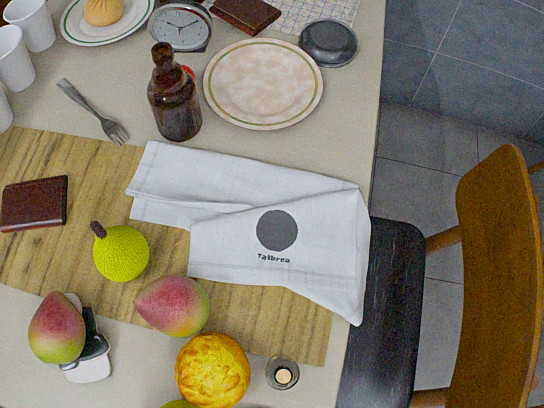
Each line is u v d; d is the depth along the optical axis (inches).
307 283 21.98
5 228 22.41
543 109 53.34
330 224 23.26
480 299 25.49
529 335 19.60
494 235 25.20
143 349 21.07
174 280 19.72
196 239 22.80
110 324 21.46
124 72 27.47
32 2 26.44
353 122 26.37
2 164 24.64
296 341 21.37
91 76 27.35
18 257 22.47
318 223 23.20
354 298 22.17
